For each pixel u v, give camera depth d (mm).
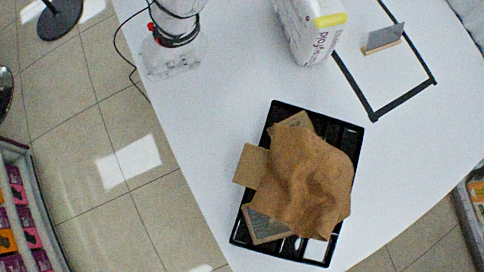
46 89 1800
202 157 835
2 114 1741
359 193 810
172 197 1643
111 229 1596
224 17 938
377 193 809
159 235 1593
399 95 877
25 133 1728
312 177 689
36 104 1775
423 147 838
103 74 1816
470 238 1491
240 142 845
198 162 832
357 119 859
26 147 1564
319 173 685
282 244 778
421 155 833
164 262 1557
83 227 1594
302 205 702
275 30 926
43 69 1836
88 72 1822
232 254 774
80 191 1644
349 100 873
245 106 869
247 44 915
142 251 1569
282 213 690
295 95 876
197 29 786
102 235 1586
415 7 963
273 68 896
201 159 834
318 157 691
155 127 1734
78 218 1606
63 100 1779
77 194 1640
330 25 673
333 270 760
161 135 1723
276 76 890
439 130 851
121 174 1671
